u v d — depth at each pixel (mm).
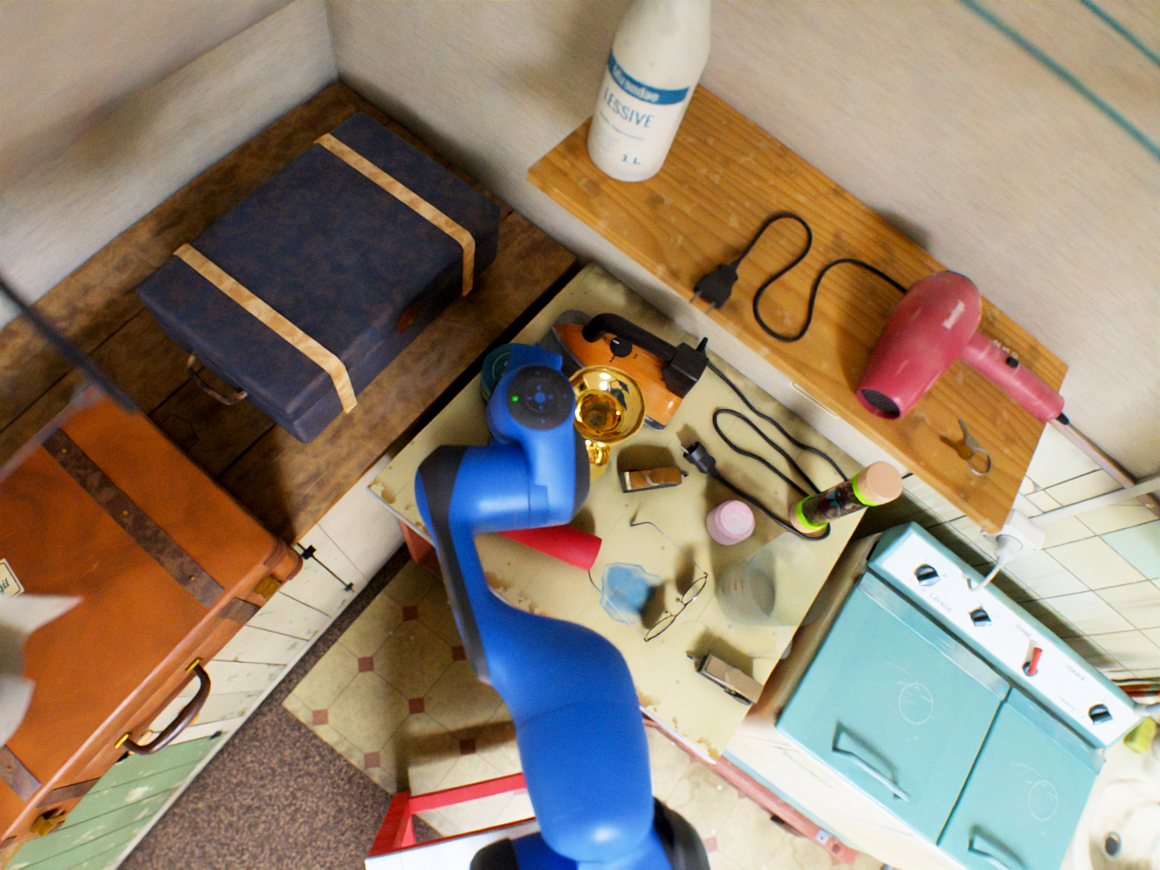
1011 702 1052
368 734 1609
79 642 716
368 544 1457
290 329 900
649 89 597
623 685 566
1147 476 810
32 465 768
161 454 810
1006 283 748
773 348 684
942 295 652
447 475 674
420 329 1076
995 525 669
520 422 663
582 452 724
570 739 522
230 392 1004
